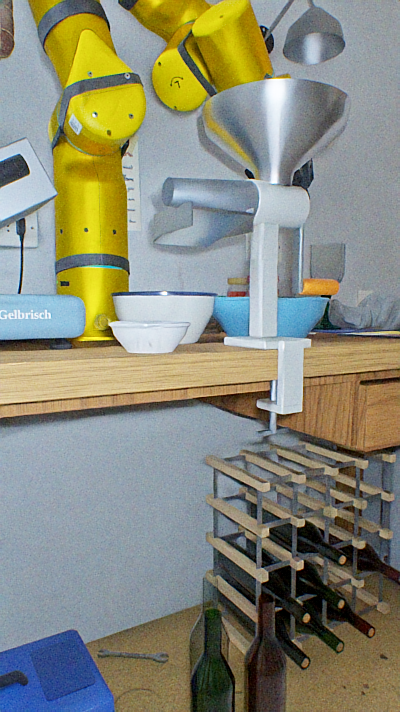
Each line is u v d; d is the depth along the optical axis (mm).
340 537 1277
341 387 821
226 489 1375
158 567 1288
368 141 1534
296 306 795
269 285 691
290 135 631
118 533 1222
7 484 1079
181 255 1244
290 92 592
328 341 812
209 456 1240
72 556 1168
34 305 611
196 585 1352
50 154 1066
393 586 1425
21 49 1019
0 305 592
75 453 1150
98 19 743
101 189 816
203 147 1249
